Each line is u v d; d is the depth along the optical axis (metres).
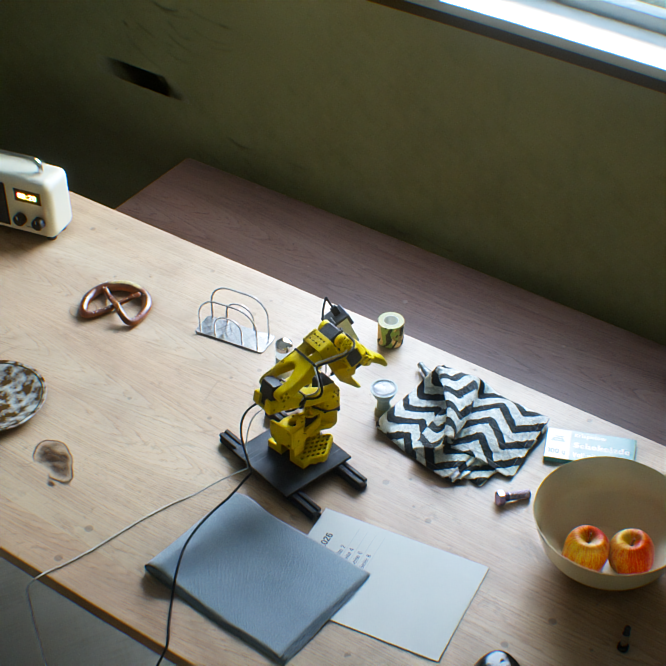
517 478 2.345
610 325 3.131
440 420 2.397
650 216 3.077
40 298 2.732
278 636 2.076
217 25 3.544
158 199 3.528
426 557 2.206
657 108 2.906
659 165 2.985
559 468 2.213
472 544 2.229
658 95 2.887
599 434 2.428
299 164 3.656
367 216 3.615
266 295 2.737
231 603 2.125
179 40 3.659
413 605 2.129
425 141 3.351
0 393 2.506
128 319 2.652
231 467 2.367
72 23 3.878
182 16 3.601
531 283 3.406
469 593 2.147
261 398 2.249
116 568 2.189
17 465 2.368
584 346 3.074
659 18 2.921
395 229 3.581
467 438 2.384
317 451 2.337
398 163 3.444
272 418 2.450
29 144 4.328
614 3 2.969
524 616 2.113
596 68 2.942
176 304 2.716
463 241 3.463
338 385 2.530
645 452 2.392
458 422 2.351
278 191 3.764
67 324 2.668
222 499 2.308
